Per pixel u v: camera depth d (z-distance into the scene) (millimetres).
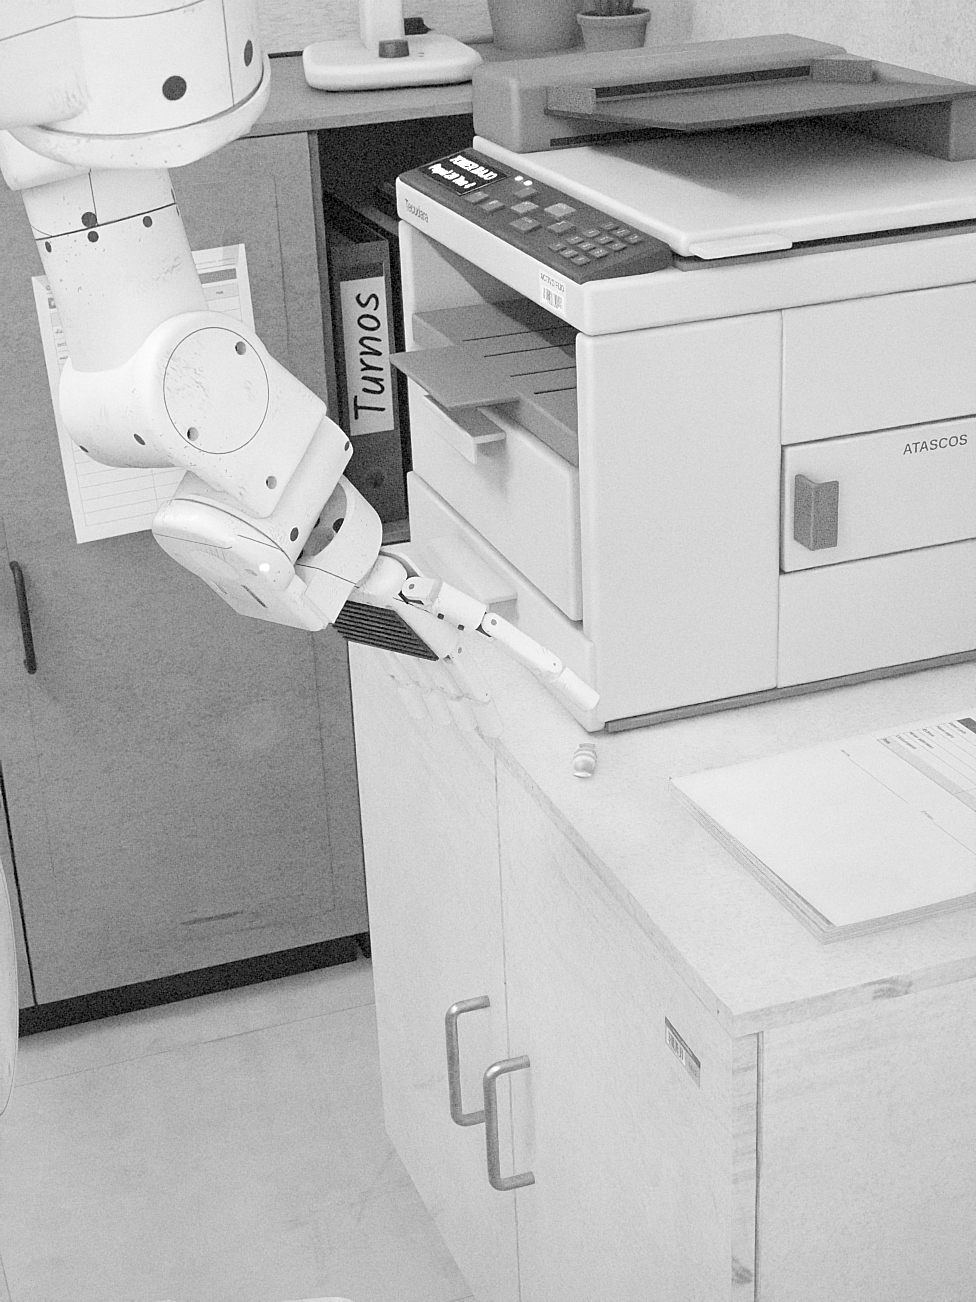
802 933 1287
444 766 1702
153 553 2240
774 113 1453
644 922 1322
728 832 1375
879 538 1553
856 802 1403
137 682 2289
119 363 1089
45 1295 2058
